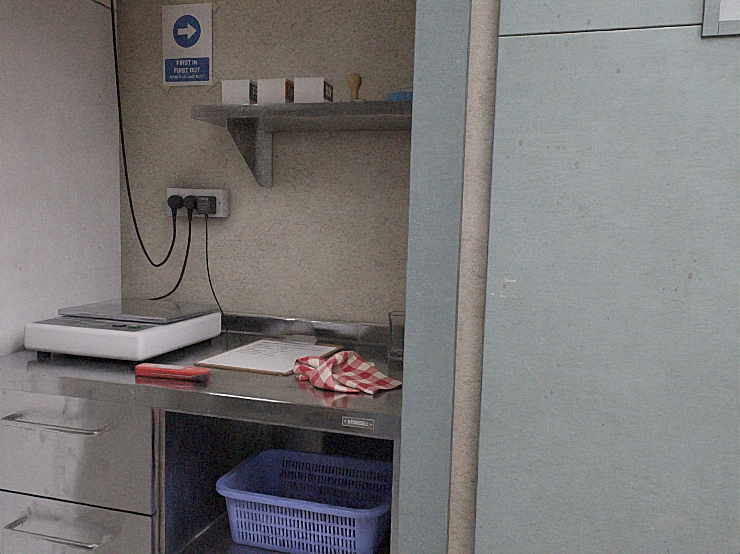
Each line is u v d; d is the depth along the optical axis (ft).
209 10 5.552
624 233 2.721
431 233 3.082
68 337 4.462
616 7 2.654
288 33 5.378
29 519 4.380
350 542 4.504
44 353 4.618
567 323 2.819
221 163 5.662
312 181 5.434
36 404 4.279
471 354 3.152
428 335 3.131
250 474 4.854
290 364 4.497
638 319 2.735
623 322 2.753
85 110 5.325
